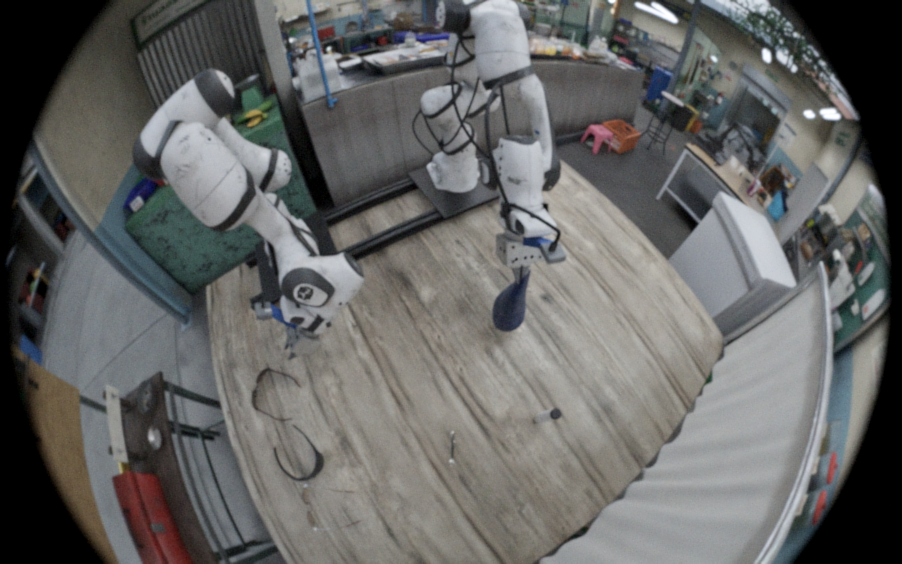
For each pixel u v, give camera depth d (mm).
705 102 3220
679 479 394
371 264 894
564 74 1973
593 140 2758
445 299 832
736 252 964
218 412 1234
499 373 720
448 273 878
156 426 498
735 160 1775
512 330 741
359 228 974
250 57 1616
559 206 1046
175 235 1242
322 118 1386
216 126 356
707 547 144
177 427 587
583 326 787
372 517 514
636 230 1001
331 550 447
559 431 633
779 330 398
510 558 453
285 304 529
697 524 209
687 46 2140
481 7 381
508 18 355
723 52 2533
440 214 952
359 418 651
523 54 401
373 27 4522
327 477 561
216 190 284
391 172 1945
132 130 924
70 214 377
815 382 153
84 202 478
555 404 672
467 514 527
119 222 844
